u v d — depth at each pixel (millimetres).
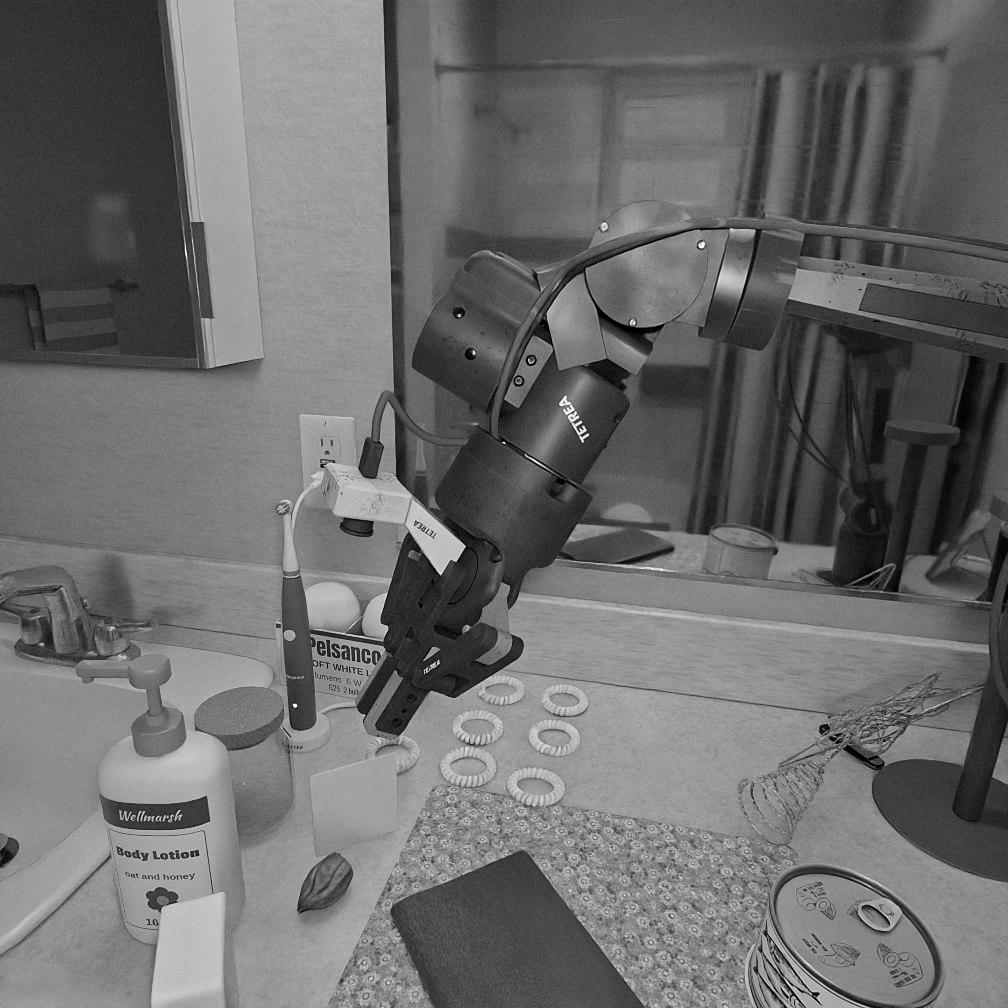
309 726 721
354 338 798
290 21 712
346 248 769
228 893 504
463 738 730
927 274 317
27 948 502
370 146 732
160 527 933
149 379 870
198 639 924
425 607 377
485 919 512
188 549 934
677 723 773
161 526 932
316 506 868
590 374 352
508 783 660
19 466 952
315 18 706
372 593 873
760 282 320
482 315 353
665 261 323
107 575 952
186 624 949
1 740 853
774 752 729
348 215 758
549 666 851
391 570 879
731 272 321
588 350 350
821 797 667
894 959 438
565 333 348
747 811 647
